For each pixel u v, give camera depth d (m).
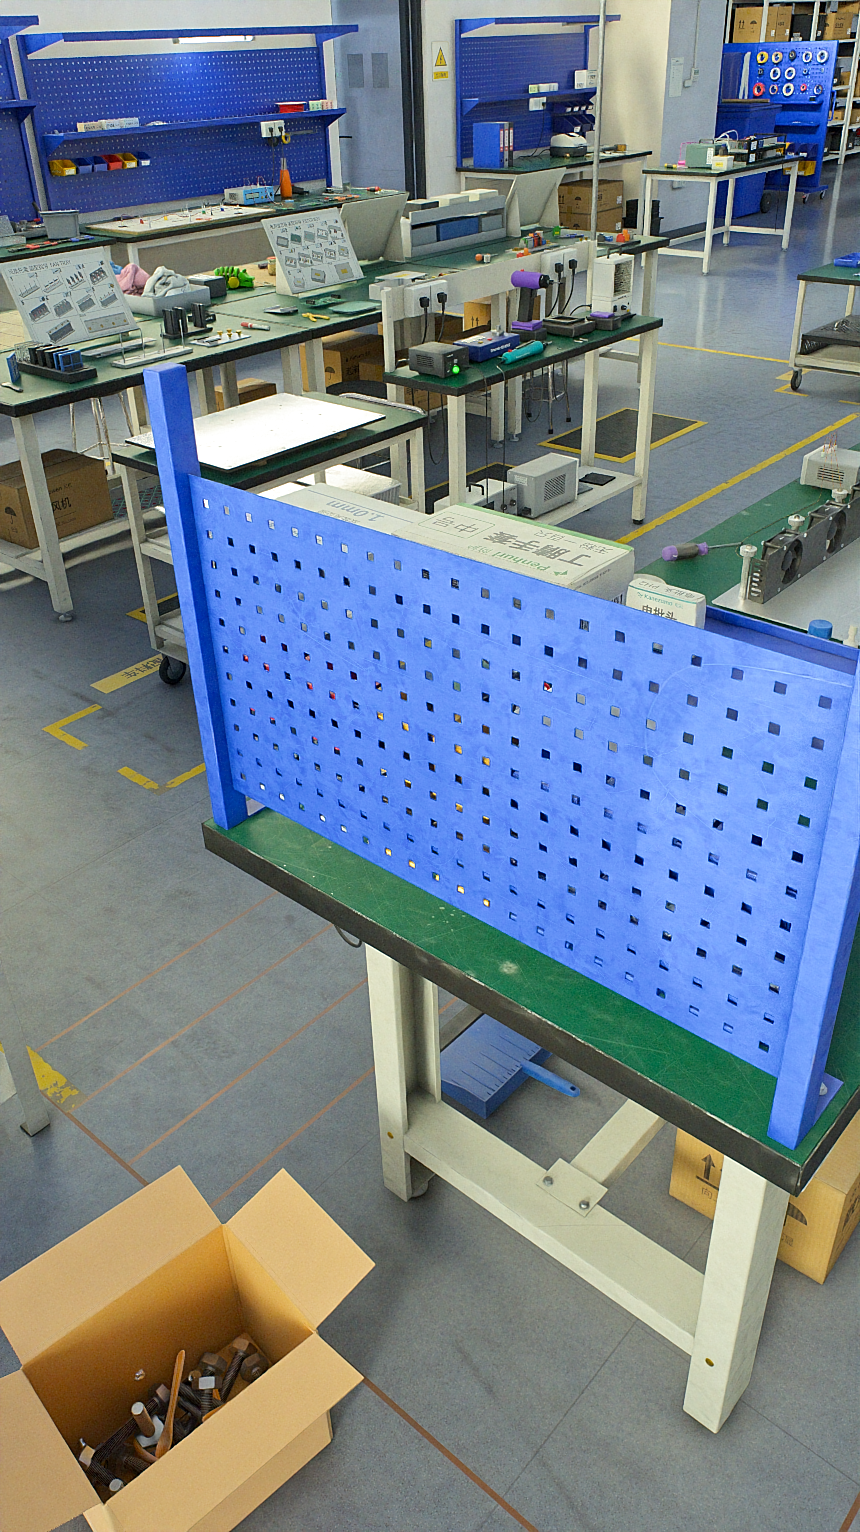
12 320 4.744
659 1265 1.667
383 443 3.388
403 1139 1.887
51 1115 2.192
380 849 1.394
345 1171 2.062
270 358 7.367
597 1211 1.746
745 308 8.191
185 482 1.334
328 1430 1.646
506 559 1.126
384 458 5.048
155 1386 1.689
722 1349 1.533
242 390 5.381
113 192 7.209
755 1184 1.348
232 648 1.424
